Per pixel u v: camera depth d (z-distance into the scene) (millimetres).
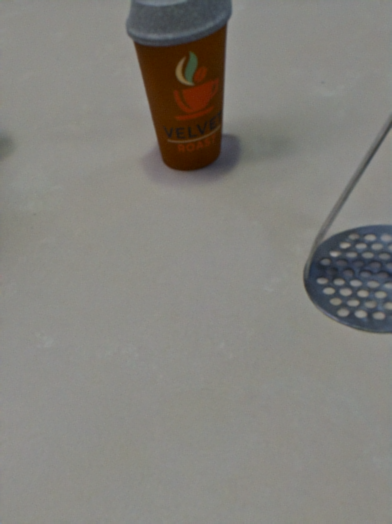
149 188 585
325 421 397
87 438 426
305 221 515
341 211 513
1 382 473
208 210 548
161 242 534
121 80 722
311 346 436
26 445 433
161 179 589
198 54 522
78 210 586
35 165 648
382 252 475
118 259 532
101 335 482
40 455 425
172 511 381
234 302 475
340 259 480
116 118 673
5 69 800
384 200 511
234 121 624
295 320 453
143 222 556
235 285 486
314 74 648
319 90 628
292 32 711
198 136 567
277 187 548
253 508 371
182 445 408
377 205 509
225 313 470
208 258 511
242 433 404
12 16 902
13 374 476
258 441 398
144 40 522
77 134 669
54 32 840
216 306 477
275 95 638
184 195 568
